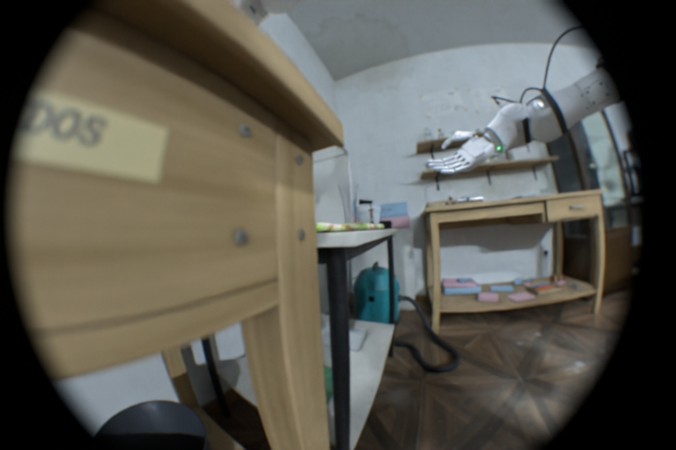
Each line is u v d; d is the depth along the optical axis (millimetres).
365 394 395
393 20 1173
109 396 160
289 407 103
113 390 179
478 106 1272
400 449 278
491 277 1180
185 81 61
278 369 110
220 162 81
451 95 1403
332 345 234
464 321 977
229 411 425
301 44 1343
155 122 52
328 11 1128
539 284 767
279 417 108
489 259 1207
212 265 73
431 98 1506
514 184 1121
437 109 1478
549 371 287
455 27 1076
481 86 1238
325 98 1728
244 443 309
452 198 1382
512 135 273
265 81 90
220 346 541
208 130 75
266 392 116
